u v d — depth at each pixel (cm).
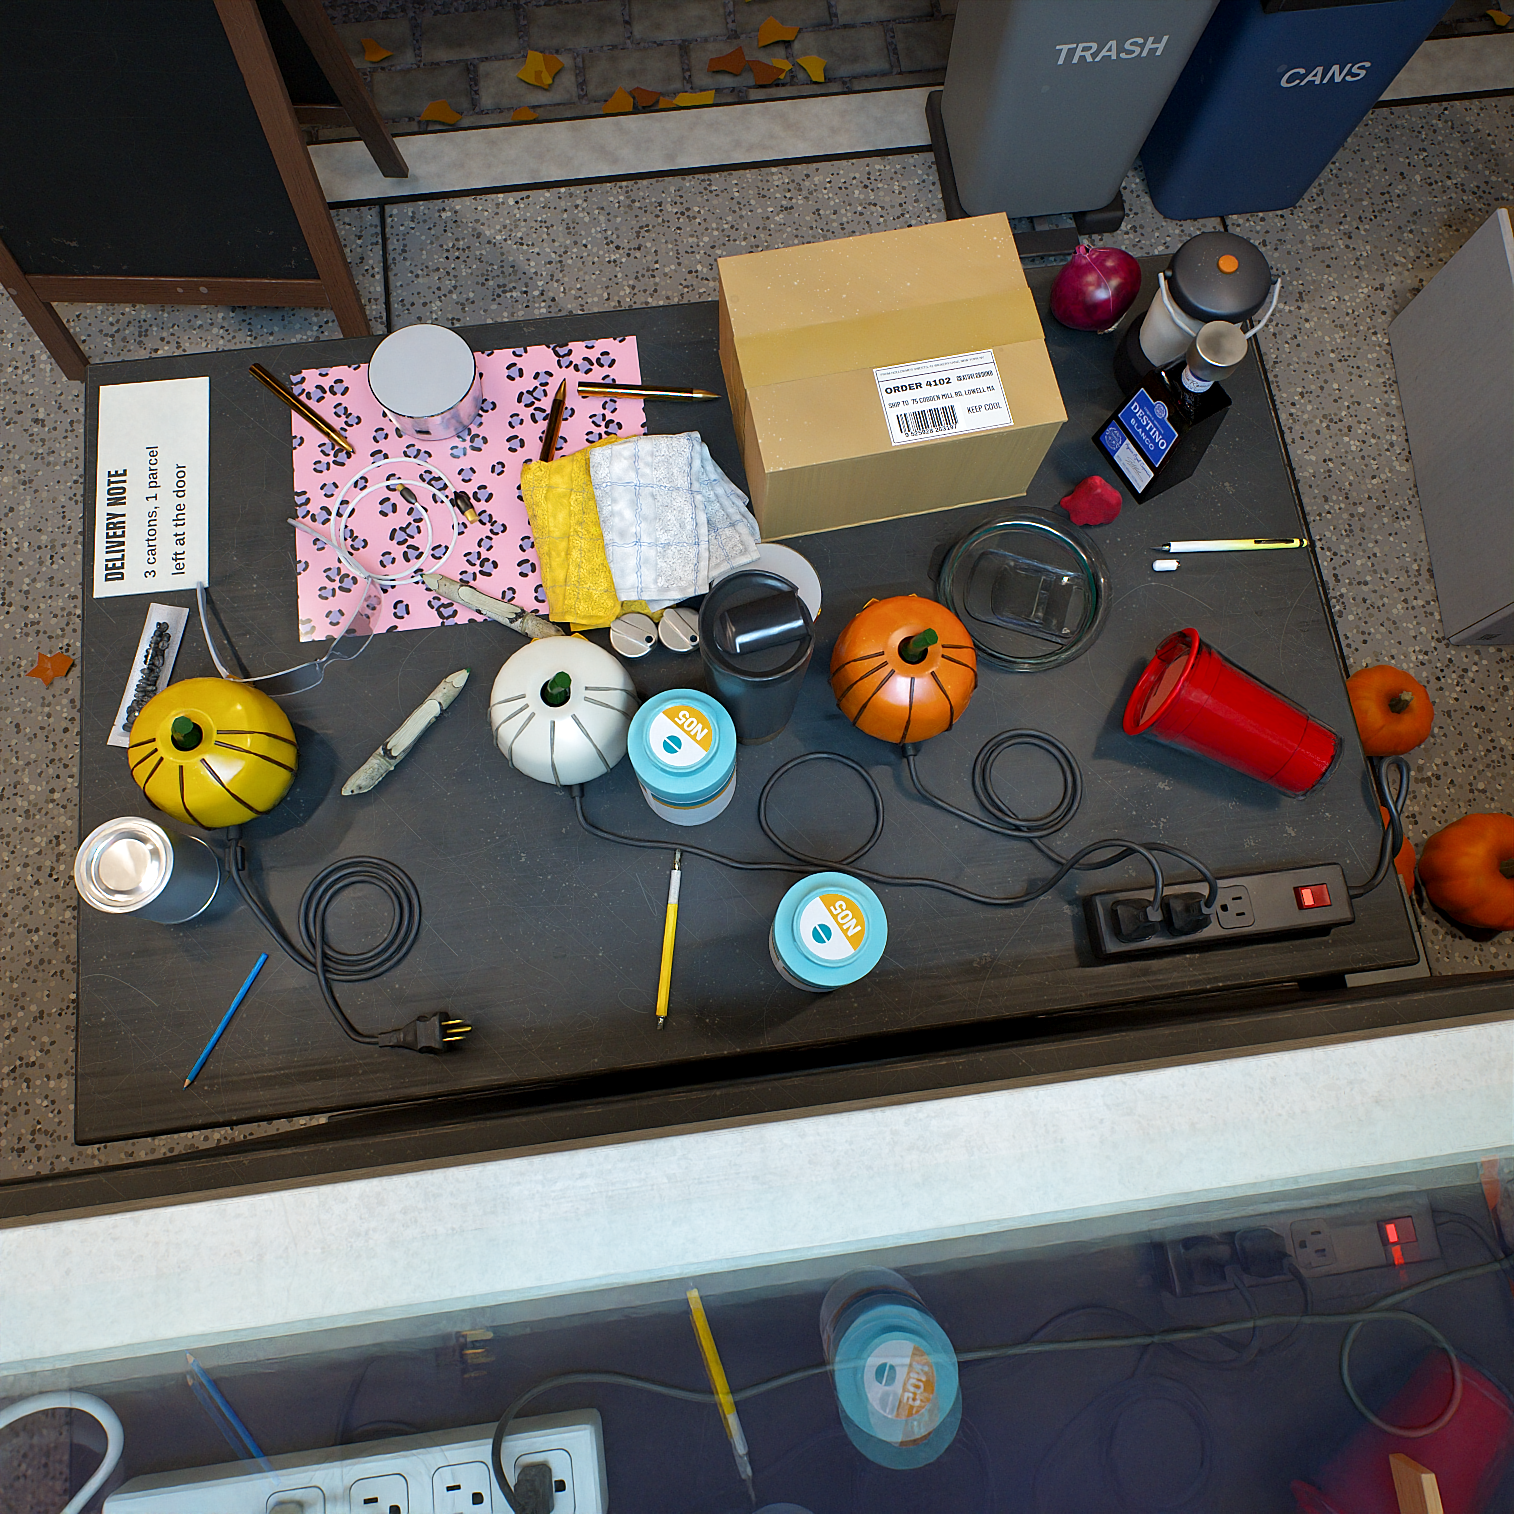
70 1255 57.3
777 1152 59.1
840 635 91.7
